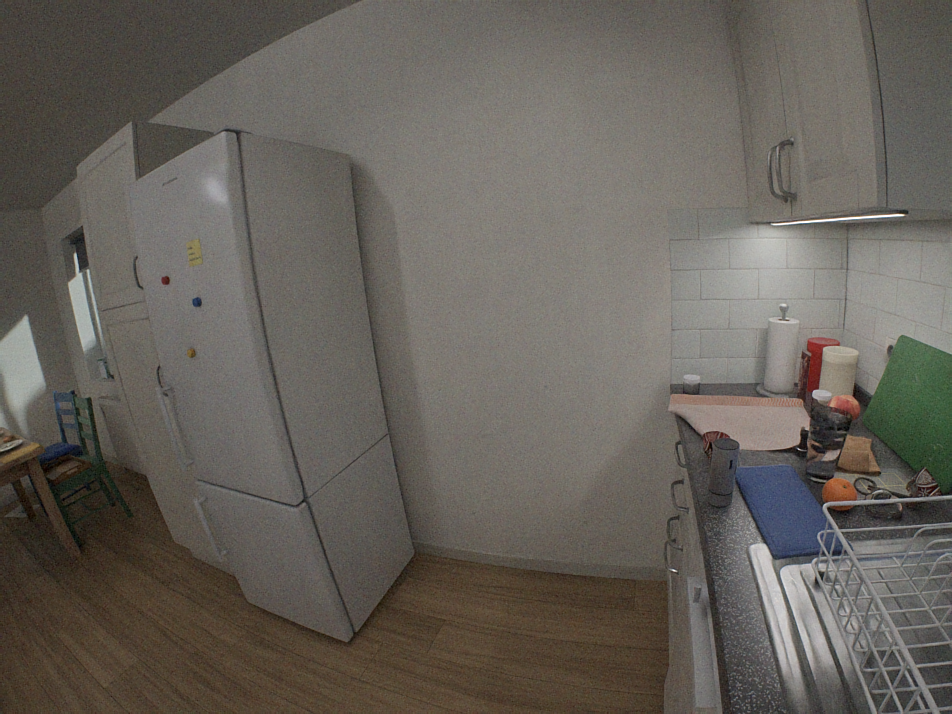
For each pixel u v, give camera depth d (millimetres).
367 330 1624
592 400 1498
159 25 1109
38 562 1723
